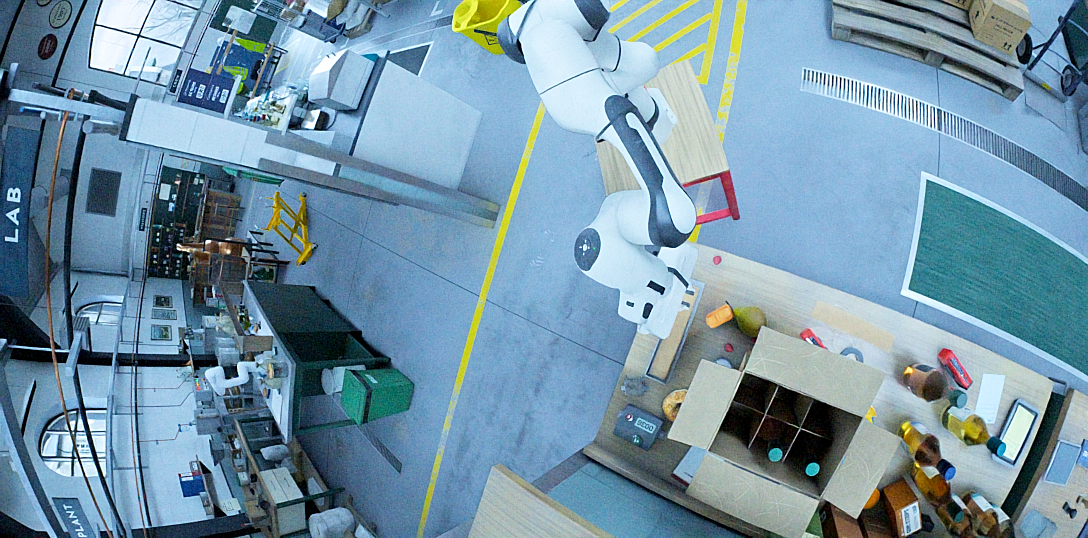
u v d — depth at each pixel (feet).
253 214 19.943
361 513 10.367
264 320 8.453
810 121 4.587
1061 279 1.597
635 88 3.045
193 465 9.411
